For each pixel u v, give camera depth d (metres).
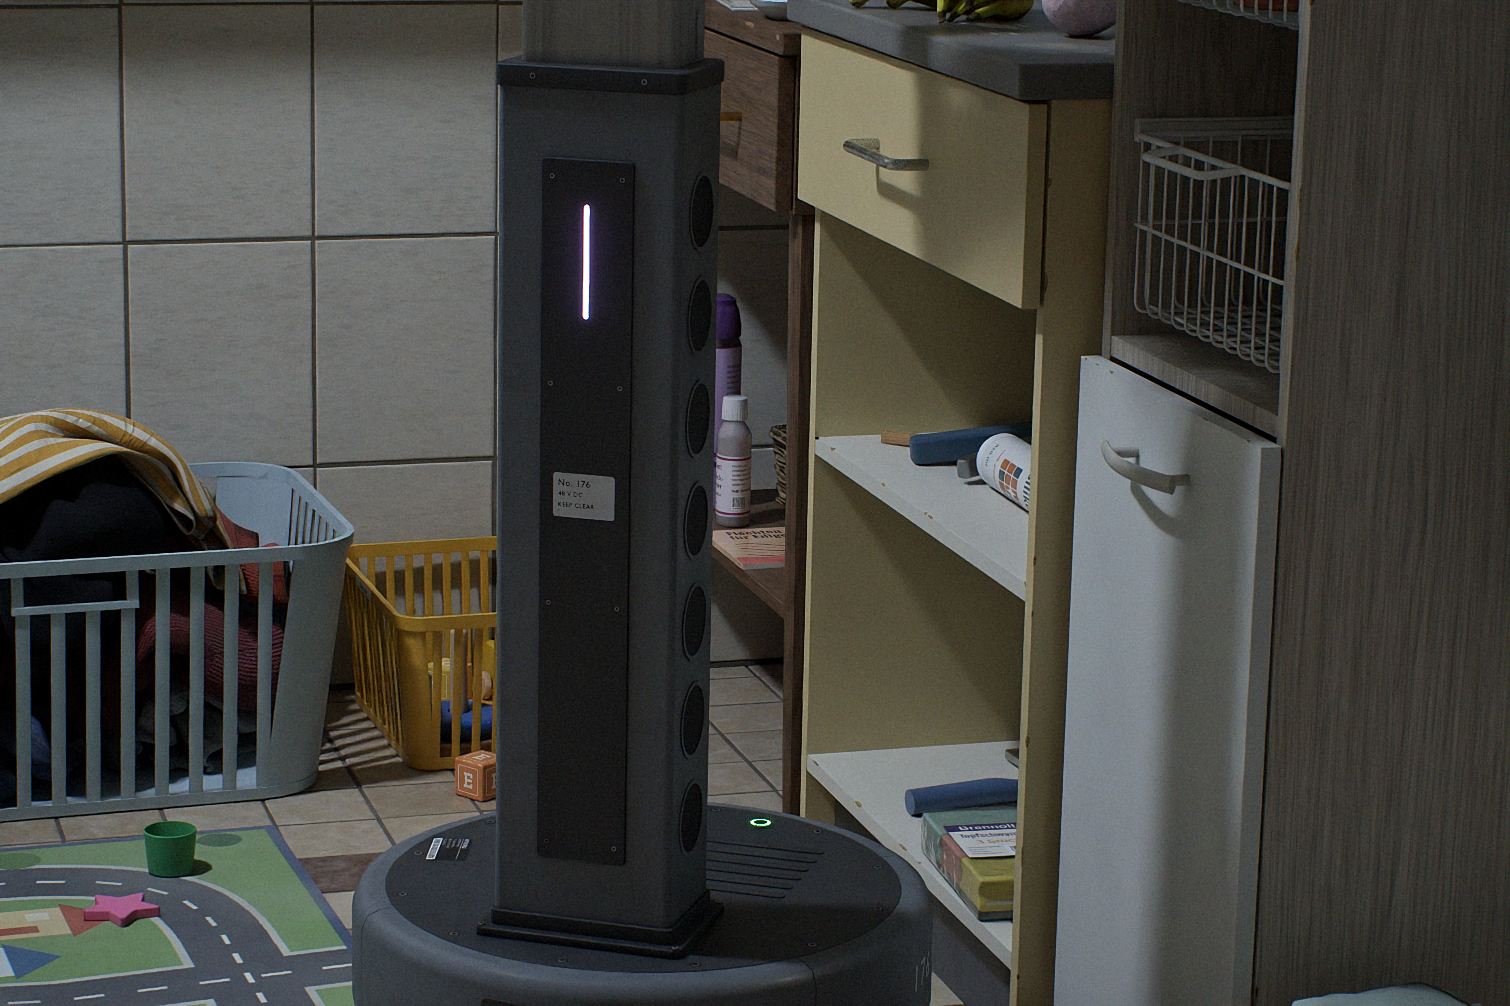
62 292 3.883
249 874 3.440
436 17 3.932
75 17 3.822
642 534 2.575
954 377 3.430
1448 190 2.497
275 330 3.958
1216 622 2.588
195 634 3.592
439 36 3.937
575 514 2.584
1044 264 2.812
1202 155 2.635
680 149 2.508
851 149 3.088
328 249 3.955
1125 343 2.777
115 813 3.625
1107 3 2.939
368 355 3.995
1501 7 2.477
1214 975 2.621
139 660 3.652
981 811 3.195
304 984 3.162
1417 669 2.575
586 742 2.620
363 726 3.934
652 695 2.600
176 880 3.419
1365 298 2.498
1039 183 2.795
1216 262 2.627
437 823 3.616
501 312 2.570
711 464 2.637
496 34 3.956
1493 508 2.563
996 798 3.315
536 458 2.586
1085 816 2.850
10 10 3.801
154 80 3.860
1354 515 2.533
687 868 2.667
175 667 3.699
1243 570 2.539
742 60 3.475
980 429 3.300
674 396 2.547
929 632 3.482
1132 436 2.723
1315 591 2.538
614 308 2.542
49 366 3.897
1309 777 2.570
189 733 3.626
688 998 2.586
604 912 2.647
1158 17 2.756
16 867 3.446
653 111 2.506
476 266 4.007
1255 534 2.517
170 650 3.658
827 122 3.262
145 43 3.849
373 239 3.968
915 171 3.038
